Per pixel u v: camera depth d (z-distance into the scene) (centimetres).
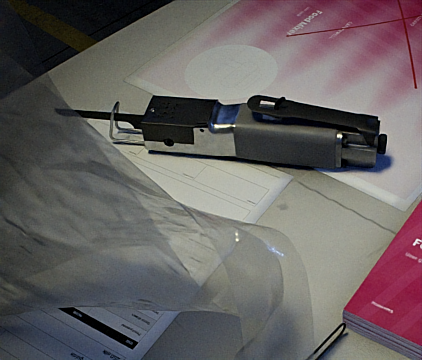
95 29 229.2
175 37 77.4
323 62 74.0
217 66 74.0
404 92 71.0
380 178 63.8
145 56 75.4
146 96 71.3
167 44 76.7
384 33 77.1
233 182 63.7
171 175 64.3
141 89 72.0
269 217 61.2
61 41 225.8
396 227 60.4
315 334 54.2
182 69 73.8
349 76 72.5
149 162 65.4
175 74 73.3
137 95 71.4
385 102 70.1
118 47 76.6
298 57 74.6
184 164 65.2
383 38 76.5
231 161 65.3
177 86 72.1
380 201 62.2
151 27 78.8
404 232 57.5
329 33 77.2
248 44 76.2
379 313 52.9
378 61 73.9
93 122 69.0
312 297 56.2
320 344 53.7
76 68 74.5
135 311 55.6
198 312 55.5
